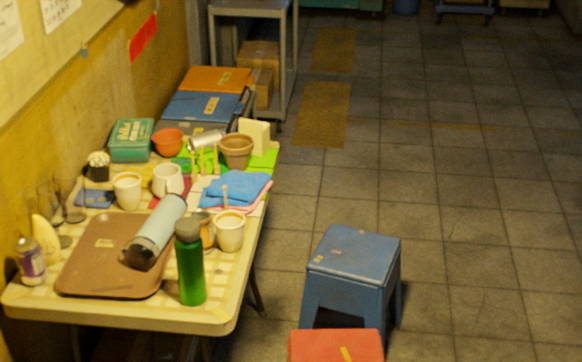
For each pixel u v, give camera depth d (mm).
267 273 2978
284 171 3684
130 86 2657
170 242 1941
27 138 1866
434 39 5337
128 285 1788
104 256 1887
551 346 2632
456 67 4882
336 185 3572
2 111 1727
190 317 1696
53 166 2036
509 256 3091
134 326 1718
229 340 2644
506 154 3857
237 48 4767
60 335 2167
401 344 2634
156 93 2995
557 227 3279
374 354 2006
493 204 3438
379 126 4124
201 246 1649
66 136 2111
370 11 5877
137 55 2708
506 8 5975
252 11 3643
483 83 4657
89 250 1908
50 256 1841
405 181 3611
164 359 2198
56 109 2030
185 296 1708
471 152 3872
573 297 2866
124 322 1715
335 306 2389
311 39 5314
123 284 1791
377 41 5291
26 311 1733
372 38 5344
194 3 3536
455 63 4942
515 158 3820
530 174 3680
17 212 1838
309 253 3097
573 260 3071
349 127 4110
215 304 1735
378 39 5327
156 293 1768
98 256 1887
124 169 2265
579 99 4461
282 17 3643
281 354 2586
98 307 1723
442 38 5357
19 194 1843
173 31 3190
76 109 2171
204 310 1717
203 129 2887
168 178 2066
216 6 3736
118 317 1708
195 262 1653
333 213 3360
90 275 1820
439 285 2922
